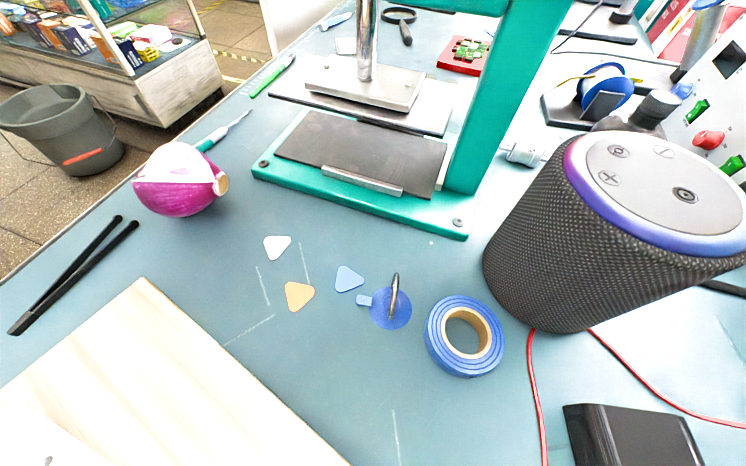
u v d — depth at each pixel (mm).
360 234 274
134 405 179
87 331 204
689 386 203
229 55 2090
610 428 161
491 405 194
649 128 289
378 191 289
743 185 253
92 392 182
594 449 161
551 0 155
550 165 162
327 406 192
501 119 215
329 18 587
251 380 188
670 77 436
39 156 1423
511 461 177
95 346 198
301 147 320
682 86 342
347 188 290
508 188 314
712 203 136
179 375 189
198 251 260
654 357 214
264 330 220
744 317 233
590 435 165
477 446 181
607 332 224
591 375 206
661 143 162
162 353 197
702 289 247
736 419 192
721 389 202
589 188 142
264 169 304
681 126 340
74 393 182
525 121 388
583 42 542
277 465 163
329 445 176
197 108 1619
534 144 316
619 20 562
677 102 269
